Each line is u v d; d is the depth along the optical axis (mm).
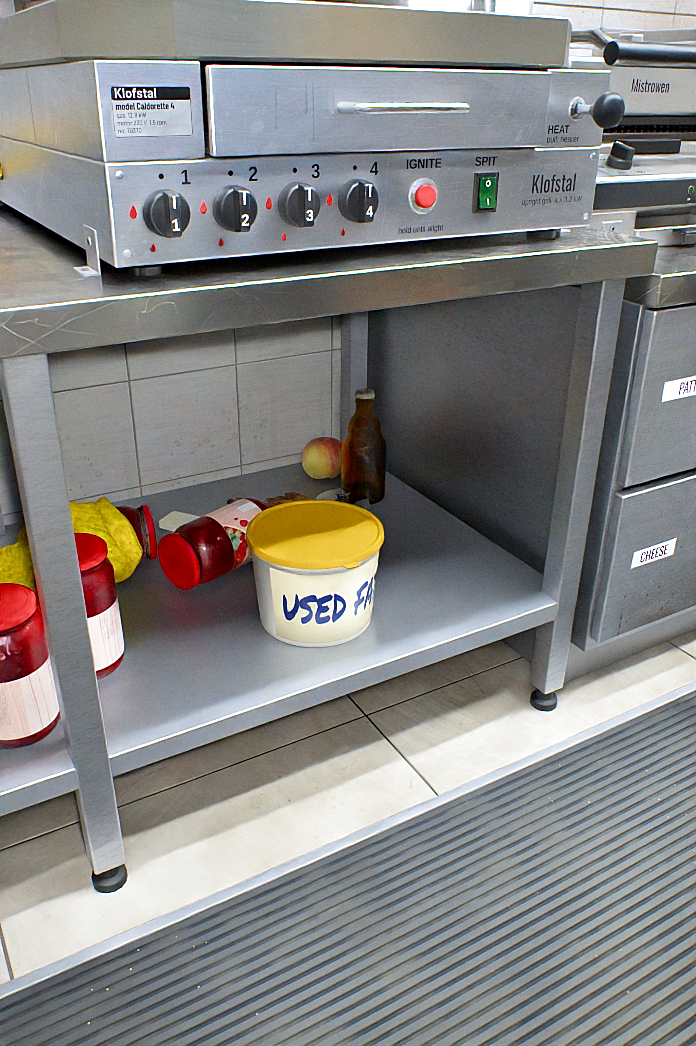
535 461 1283
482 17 814
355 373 1604
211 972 922
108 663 1044
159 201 719
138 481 1555
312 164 790
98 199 739
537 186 926
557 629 1242
